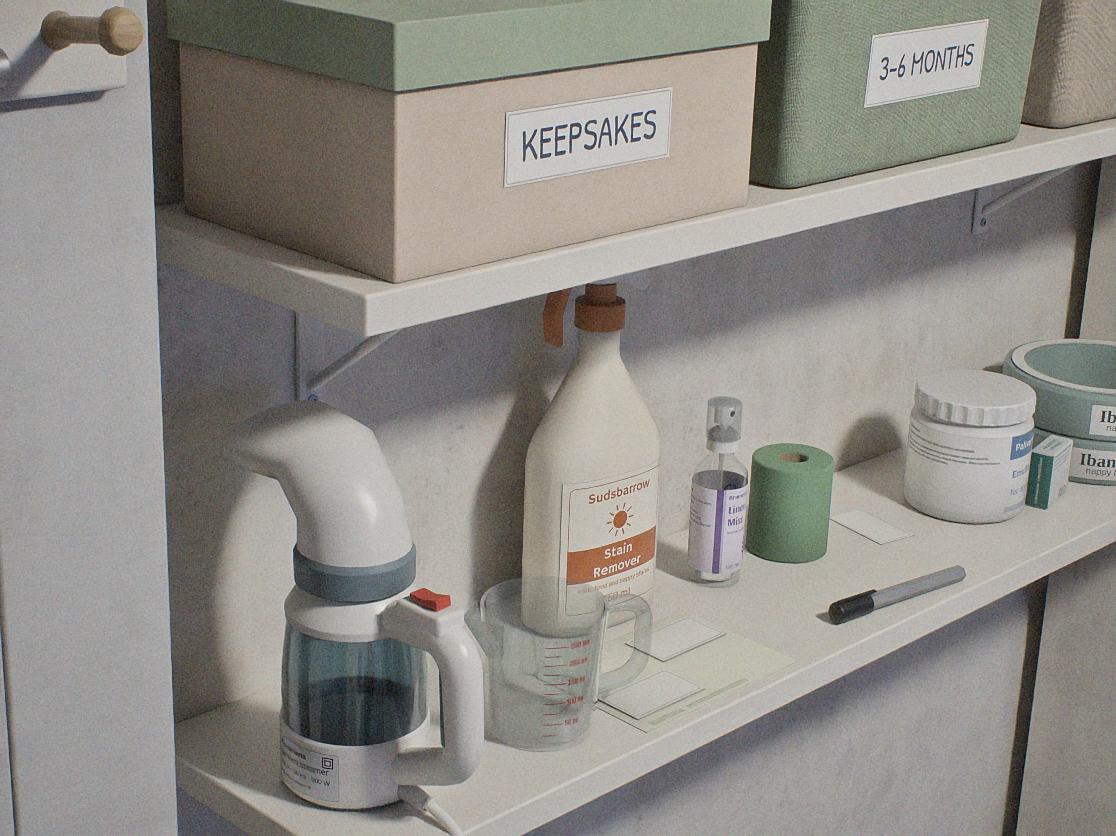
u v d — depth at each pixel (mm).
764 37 1123
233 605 1236
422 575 1350
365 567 1092
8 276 910
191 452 1181
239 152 1048
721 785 1678
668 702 1268
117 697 1019
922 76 1257
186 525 1193
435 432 1322
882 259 1642
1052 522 1581
